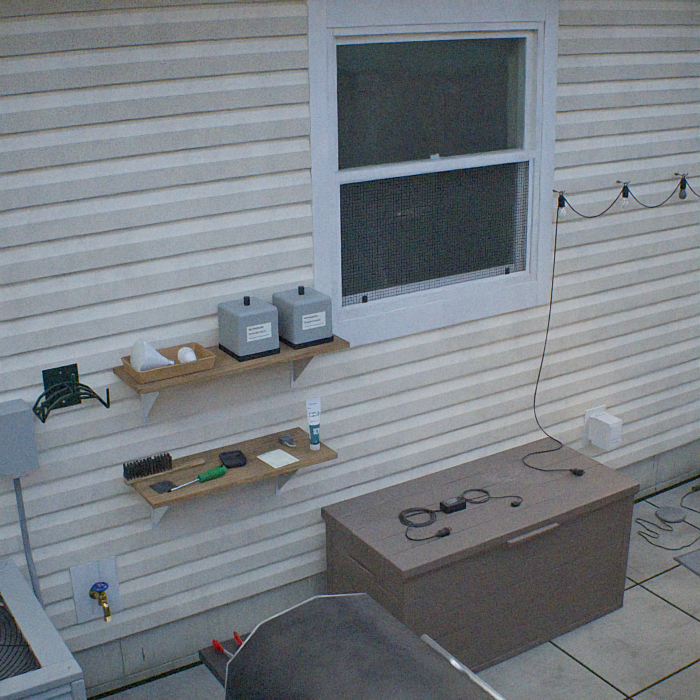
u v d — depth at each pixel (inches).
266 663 91.25
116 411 139.20
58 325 131.30
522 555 152.94
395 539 147.87
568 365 182.70
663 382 198.40
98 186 128.88
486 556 148.82
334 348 143.39
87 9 121.53
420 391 166.66
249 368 137.10
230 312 137.48
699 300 197.62
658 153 180.19
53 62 121.51
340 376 157.09
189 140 133.60
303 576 164.32
